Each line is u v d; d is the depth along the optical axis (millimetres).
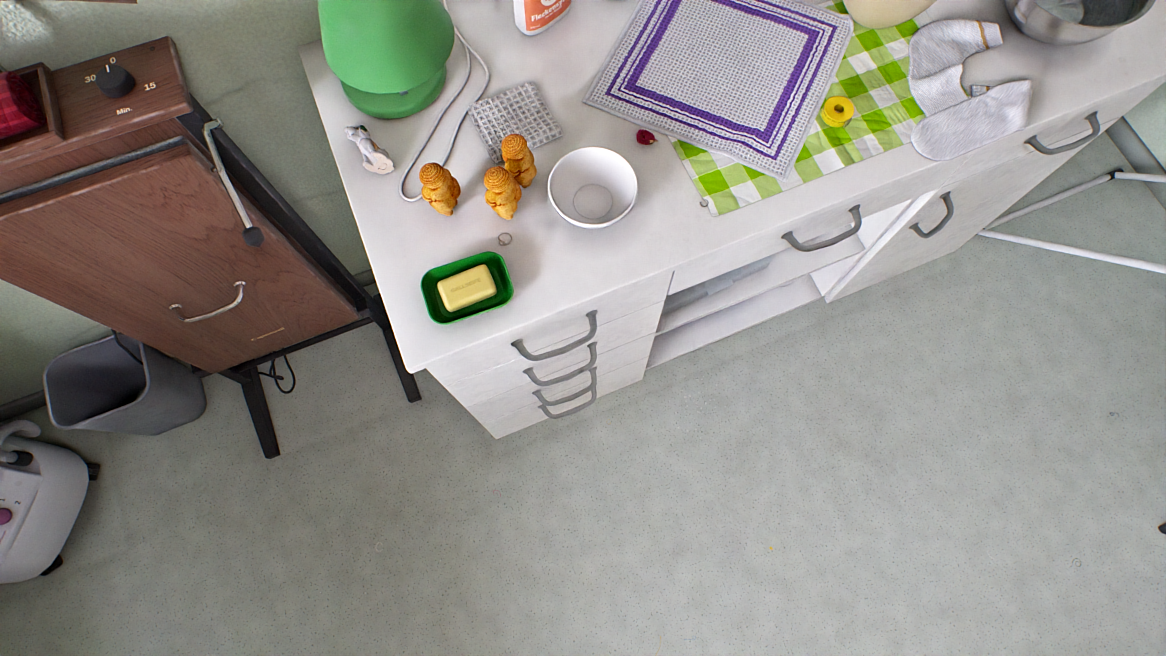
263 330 1416
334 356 1798
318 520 1665
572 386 1452
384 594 1611
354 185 989
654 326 1267
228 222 1051
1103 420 1746
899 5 971
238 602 1605
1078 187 1941
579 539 1651
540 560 1636
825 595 1611
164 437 1729
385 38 605
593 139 1014
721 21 1081
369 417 1746
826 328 1825
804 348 1807
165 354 1764
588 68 1055
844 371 1787
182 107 850
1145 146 1933
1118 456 1717
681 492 1687
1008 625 1591
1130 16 1000
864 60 1059
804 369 1789
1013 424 1743
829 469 1706
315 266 1351
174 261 1085
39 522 1494
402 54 622
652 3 1093
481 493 1686
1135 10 998
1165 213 1937
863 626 1590
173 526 1660
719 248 959
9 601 1605
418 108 1020
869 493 1687
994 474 1702
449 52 663
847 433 1735
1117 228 1922
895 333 1821
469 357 1001
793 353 1803
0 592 1611
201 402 1723
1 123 795
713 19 1082
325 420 1744
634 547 1645
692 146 1009
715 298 1429
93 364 1583
